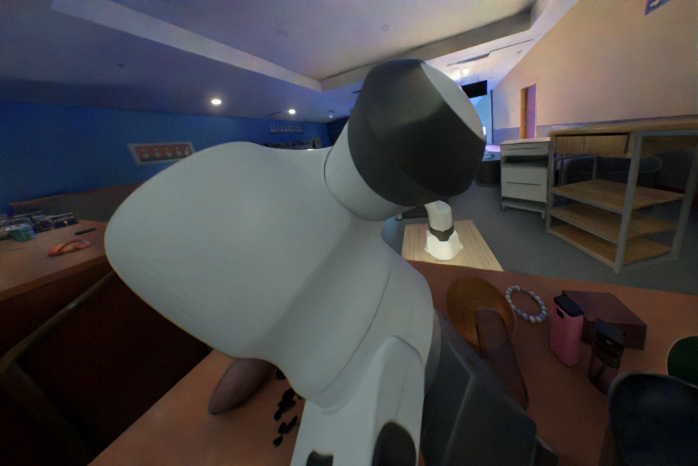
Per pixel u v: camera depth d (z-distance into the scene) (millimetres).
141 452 209
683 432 100
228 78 3501
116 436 791
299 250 75
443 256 674
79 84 2965
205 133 5665
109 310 797
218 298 61
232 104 5080
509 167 1753
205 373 280
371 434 61
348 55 3870
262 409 230
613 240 1004
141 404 857
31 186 3286
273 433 209
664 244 1172
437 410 90
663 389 100
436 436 83
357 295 84
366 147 76
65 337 706
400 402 72
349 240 96
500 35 3460
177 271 59
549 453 117
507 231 1560
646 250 1078
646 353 231
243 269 64
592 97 2522
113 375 795
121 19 2017
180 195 64
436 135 68
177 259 59
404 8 2712
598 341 194
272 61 3671
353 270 89
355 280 87
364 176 88
